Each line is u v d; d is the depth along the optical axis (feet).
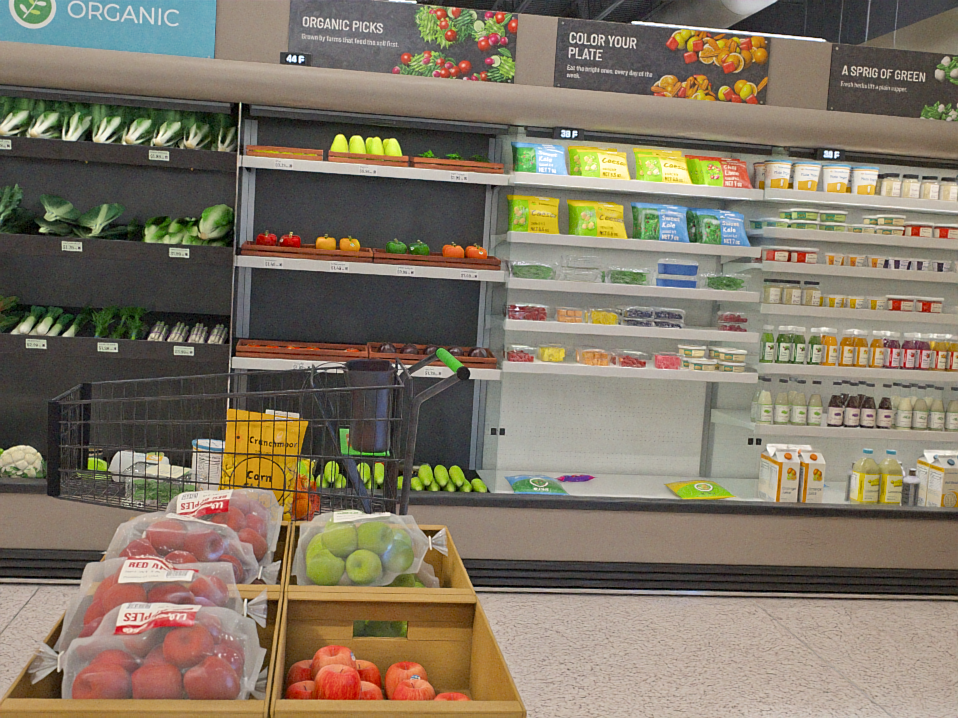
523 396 16.786
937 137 14.874
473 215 16.408
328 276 16.207
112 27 14.105
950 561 15.124
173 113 15.310
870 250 17.311
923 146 14.914
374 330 16.378
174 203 15.808
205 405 16.151
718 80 15.289
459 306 16.515
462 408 16.676
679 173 15.429
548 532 14.303
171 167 15.753
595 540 14.401
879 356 15.757
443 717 4.818
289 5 14.441
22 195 14.562
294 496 9.654
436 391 9.046
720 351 15.524
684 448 17.218
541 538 14.298
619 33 15.037
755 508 14.569
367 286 16.299
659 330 15.213
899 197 15.786
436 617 6.444
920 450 17.765
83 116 14.641
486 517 14.170
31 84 13.460
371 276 16.293
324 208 16.102
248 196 15.930
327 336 16.292
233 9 14.350
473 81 14.093
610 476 16.911
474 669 6.332
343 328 16.313
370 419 9.048
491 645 5.783
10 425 15.804
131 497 9.074
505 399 16.752
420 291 16.413
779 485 15.374
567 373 15.003
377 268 14.694
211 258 14.390
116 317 15.467
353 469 10.034
